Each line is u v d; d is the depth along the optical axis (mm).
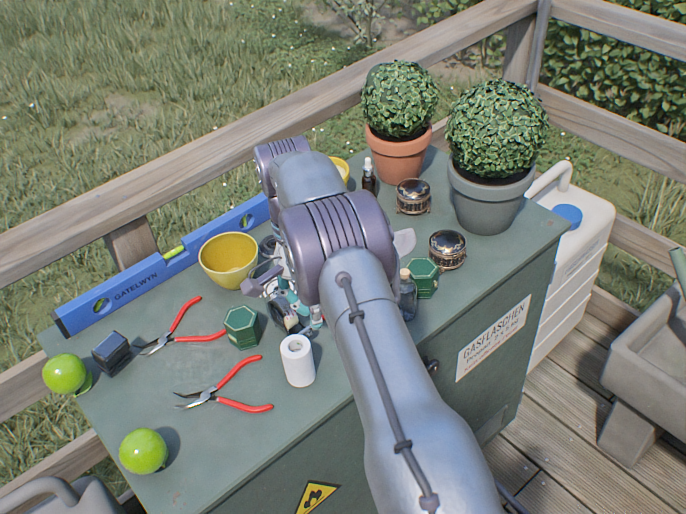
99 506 1100
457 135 1004
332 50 4339
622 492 1528
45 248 964
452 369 1167
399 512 385
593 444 1622
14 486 1236
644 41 1318
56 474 1290
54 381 910
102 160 3648
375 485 407
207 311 1059
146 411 927
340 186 553
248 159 1138
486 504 383
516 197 1065
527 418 1688
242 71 4277
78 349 1020
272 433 886
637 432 1465
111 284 1048
